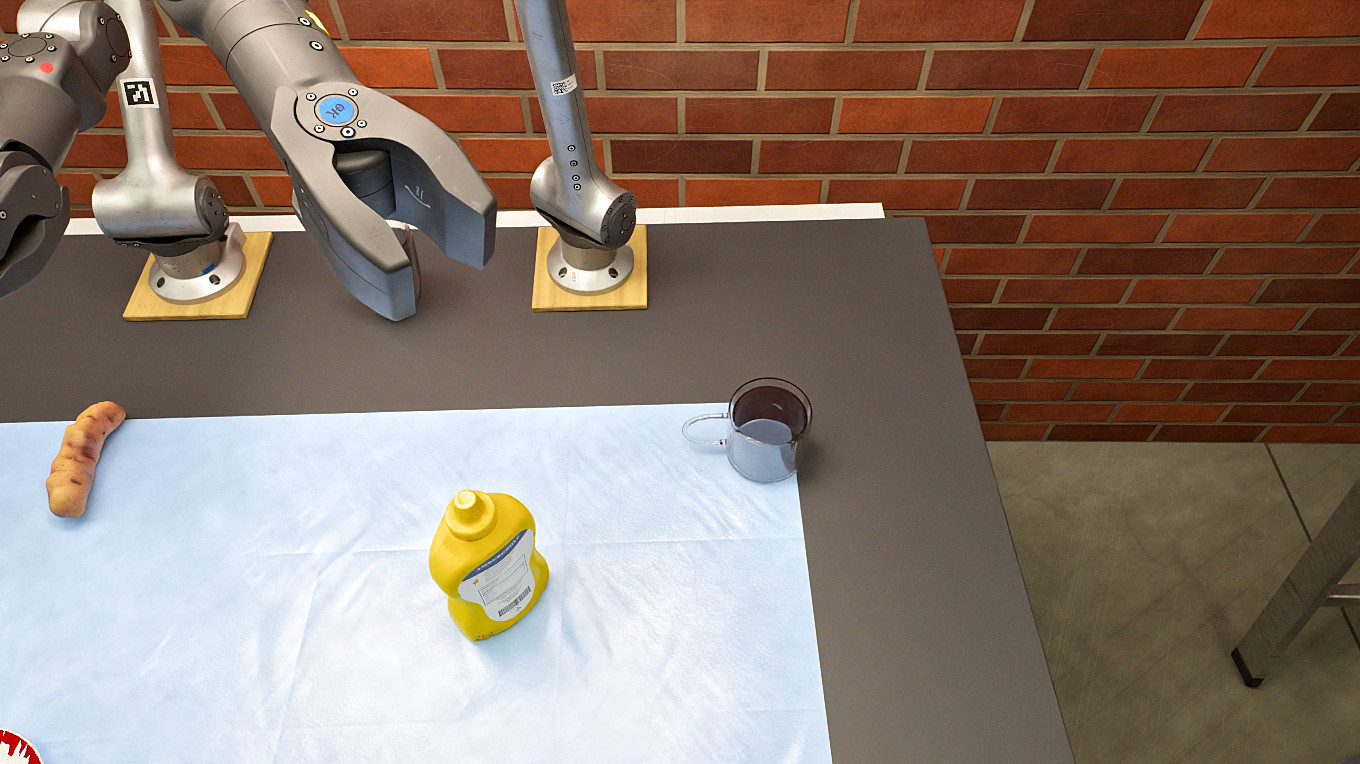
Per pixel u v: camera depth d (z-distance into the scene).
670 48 1.252
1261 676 1.668
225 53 0.555
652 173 1.425
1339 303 1.659
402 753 0.792
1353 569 1.844
